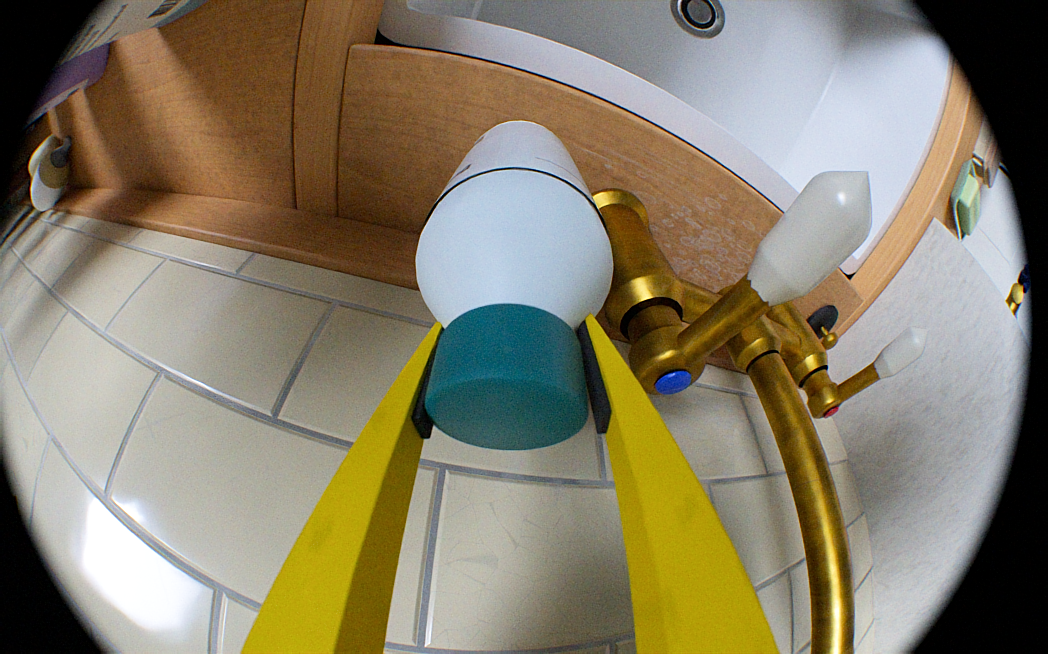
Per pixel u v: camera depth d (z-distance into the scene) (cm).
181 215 14.4
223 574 5.3
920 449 9.9
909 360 7.8
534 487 11.9
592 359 6.1
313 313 14.3
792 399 11.0
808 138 27.1
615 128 14.6
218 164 15.1
